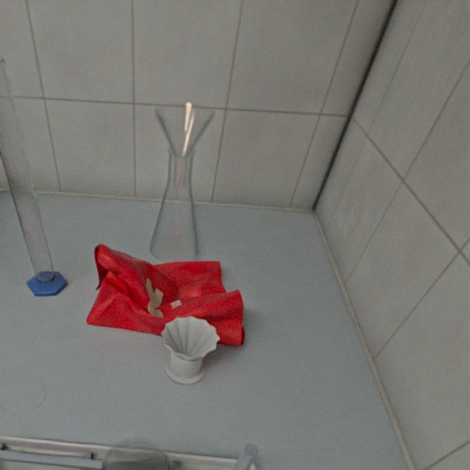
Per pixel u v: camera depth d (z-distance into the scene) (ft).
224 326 1.357
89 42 1.669
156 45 1.655
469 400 0.935
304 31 1.571
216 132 1.905
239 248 1.905
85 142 2.005
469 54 1.049
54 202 2.182
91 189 2.210
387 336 1.317
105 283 1.475
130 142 1.983
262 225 2.065
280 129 1.866
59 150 2.052
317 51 1.617
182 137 1.939
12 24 1.646
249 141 1.923
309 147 1.917
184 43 1.640
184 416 1.226
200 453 1.139
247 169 2.033
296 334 1.497
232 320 1.338
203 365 1.355
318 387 1.321
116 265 1.343
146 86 1.779
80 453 1.109
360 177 1.637
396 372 1.245
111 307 1.436
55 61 1.737
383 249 1.396
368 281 1.484
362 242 1.563
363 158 1.626
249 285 1.702
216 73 1.713
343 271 1.717
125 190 2.194
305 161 1.972
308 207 2.166
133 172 2.107
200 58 1.675
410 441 1.143
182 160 2.029
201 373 1.328
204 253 1.867
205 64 1.691
